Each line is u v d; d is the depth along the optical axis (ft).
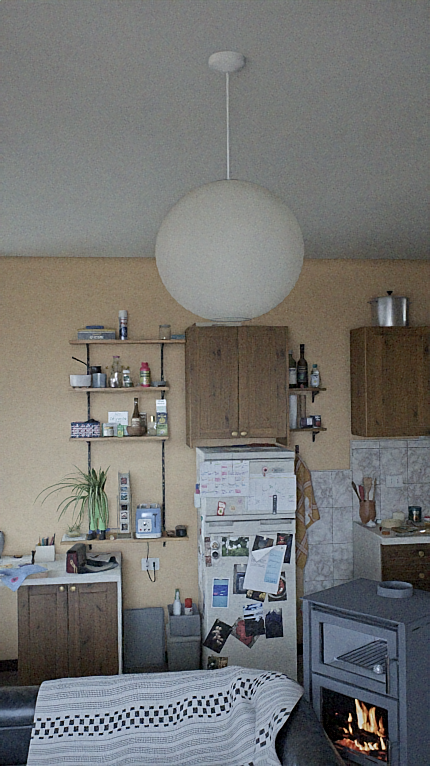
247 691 9.713
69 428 16.251
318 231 13.979
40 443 16.174
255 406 15.556
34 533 16.142
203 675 9.901
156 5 5.650
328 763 7.663
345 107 7.772
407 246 15.612
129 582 16.376
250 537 14.664
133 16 5.813
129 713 9.490
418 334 16.086
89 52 6.424
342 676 9.989
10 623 16.065
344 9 5.748
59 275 16.254
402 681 9.314
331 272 16.980
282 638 14.722
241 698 9.586
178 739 9.355
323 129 8.429
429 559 15.217
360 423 16.322
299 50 6.439
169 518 16.492
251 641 14.645
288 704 8.993
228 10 5.740
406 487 17.117
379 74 6.958
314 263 16.935
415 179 10.530
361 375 16.211
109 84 7.104
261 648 14.671
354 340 16.674
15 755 9.397
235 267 5.983
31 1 5.568
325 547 16.879
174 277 6.236
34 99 7.446
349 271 17.031
